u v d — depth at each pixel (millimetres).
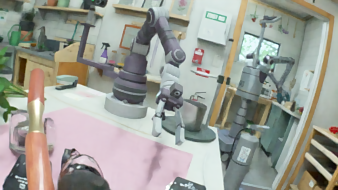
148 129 642
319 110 1769
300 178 1890
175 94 412
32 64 1539
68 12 2062
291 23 3724
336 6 1571
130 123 648
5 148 279
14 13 1850
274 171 2541
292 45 3790
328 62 1687
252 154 1797
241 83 2621
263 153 3210
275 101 3499
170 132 651
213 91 1936
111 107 682
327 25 1647
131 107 680
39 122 274
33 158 208
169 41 507
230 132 2779
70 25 2088
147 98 2051
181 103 421
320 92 1745
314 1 1619
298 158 1870
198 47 1904
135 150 477
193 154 544
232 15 1700
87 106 678
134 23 1913
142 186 344
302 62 3598
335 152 1474
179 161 483
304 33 3686
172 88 411
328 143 1695
